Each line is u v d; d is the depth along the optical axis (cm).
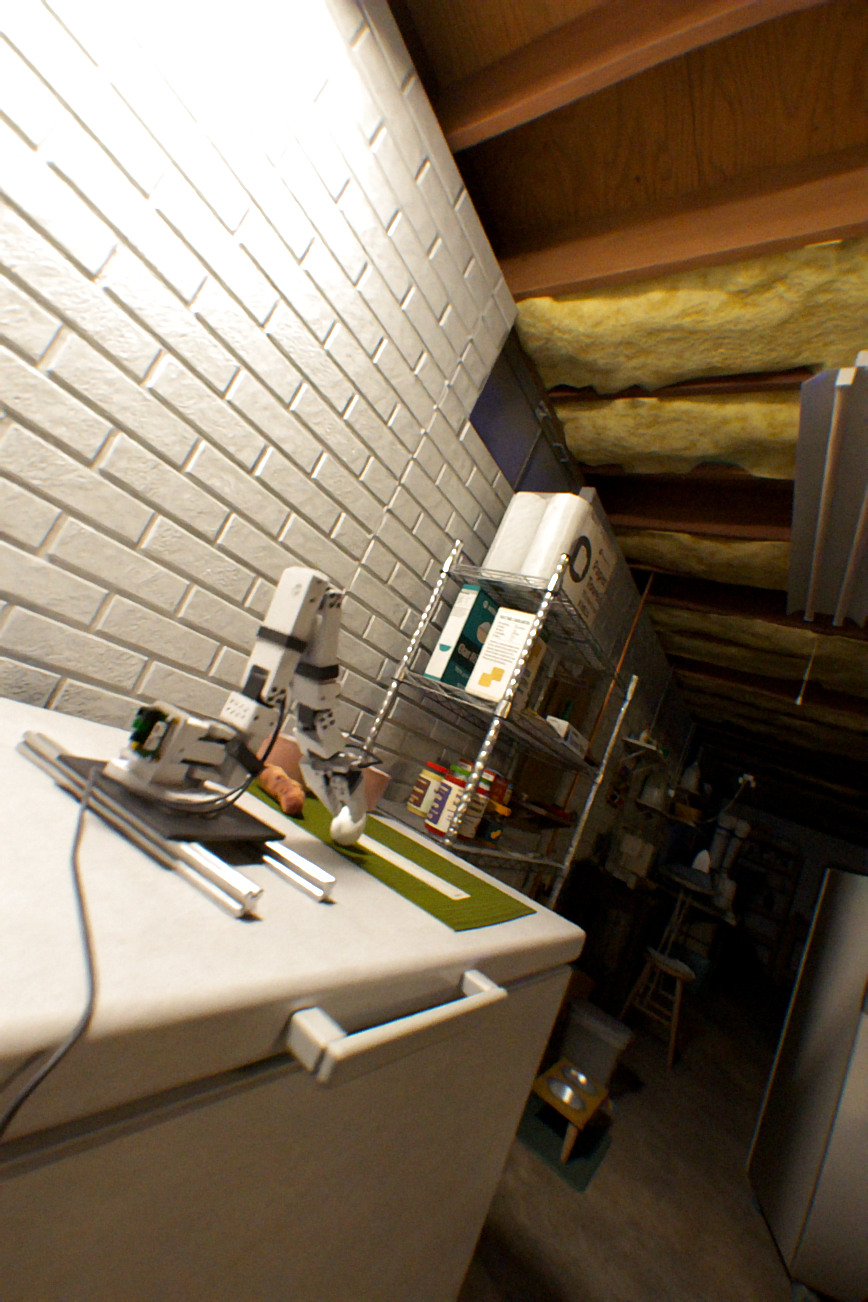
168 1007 26.1
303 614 53.9
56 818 40.6
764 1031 440.0
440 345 130.2
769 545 209.9
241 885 38.4
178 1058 26.6
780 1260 164.1
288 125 90.1
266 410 99.0
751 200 119.5
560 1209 146.3
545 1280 122.5
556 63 107.2
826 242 109.0
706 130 118.8
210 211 84.1
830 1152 151.6
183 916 34.7
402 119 107.0
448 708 161.6
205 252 84.5
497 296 142.6
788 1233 155.2
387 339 117.7
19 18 62.4
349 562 123.7
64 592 80.3
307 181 94.8
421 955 46.2
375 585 132.0
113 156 72.9
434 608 142.8
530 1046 76.7
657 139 124.0
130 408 81.4
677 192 132.2
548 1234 136.1
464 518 153.9
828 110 107.6
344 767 61.6
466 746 184.3
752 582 239.3
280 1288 39.6
